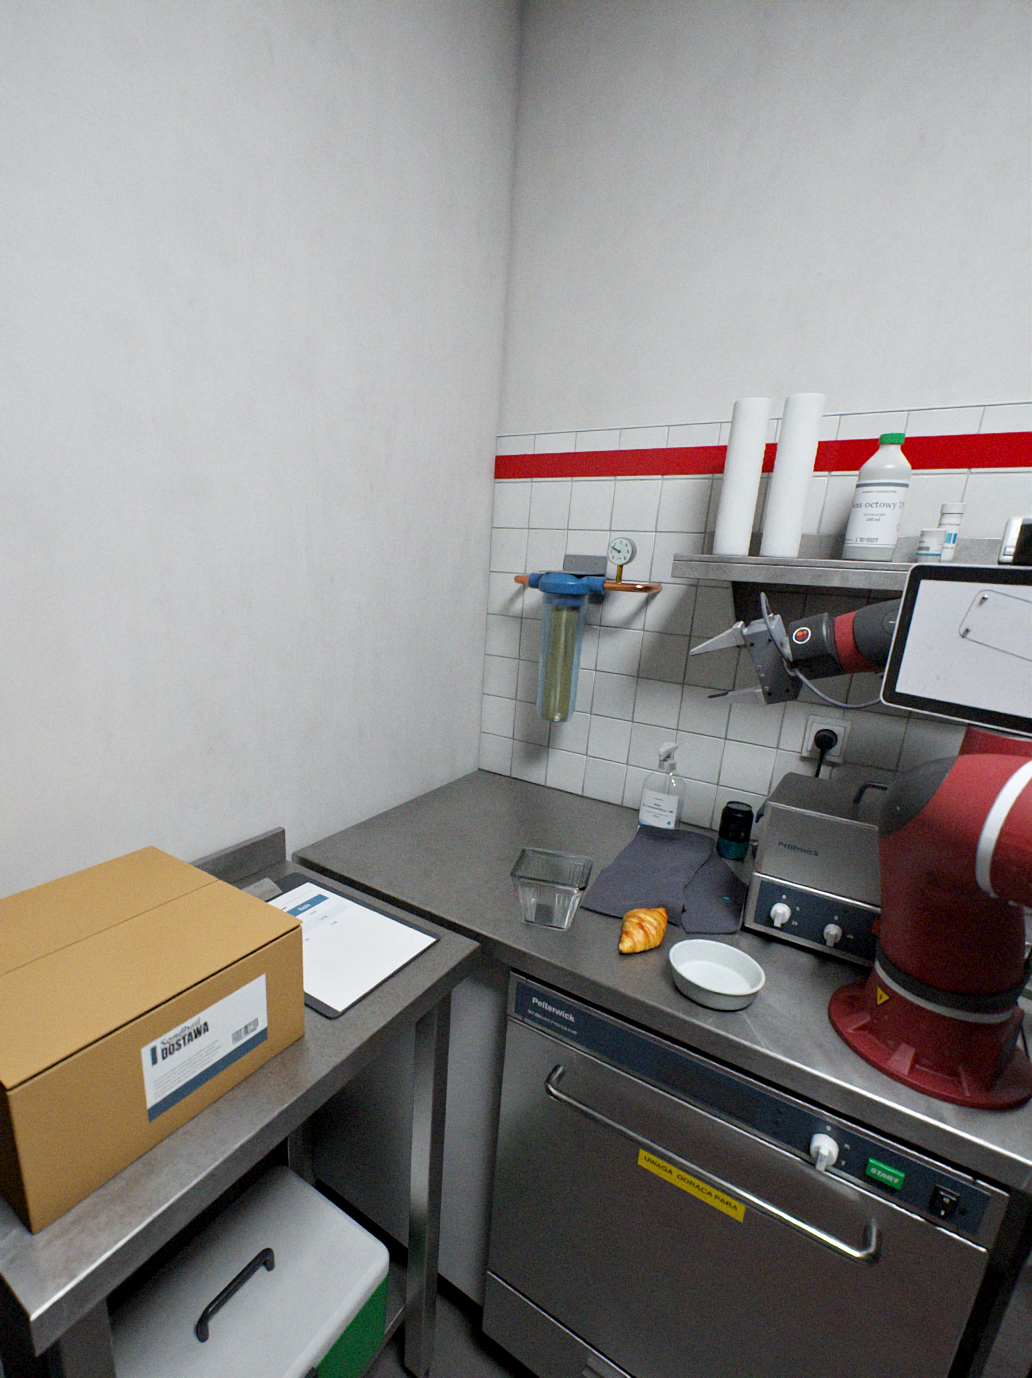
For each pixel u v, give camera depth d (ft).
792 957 3.199
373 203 3.599
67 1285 1.669
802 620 3.066
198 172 2.801
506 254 4.655
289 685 3.775
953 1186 2.299
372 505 4.043
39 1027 1.841
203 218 2.856
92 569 2.760
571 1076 3.173
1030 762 2.035
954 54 3.216
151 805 3.199
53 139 2.362
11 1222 1.813
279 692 3.724
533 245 4.567
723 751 4.505
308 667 3.868
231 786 3.575
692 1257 2.986
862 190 3.514
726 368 4.047
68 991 1.990
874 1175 2.432
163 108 2.640
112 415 2.707
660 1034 2.881
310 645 3.848
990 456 3.415
